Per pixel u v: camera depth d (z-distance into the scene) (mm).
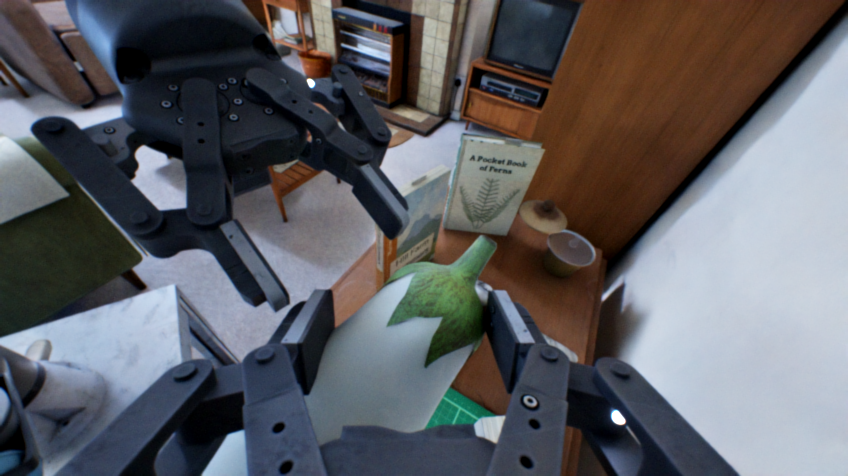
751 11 401
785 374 249
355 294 494
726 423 278
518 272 568
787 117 393
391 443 66
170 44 131
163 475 75
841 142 300
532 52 1890
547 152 645
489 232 628
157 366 488
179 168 1713
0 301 831
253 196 1628
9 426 276
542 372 85
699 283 407
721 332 333
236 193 227
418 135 2296
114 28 121
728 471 61
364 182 154
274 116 147
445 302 116
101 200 105
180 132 127
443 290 119
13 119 1843
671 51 460
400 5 2090
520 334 102
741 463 250
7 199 754
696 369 342
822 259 264
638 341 484
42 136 107
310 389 104
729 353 310
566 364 88
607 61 504
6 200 753
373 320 119
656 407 75
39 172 782
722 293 358
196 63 142
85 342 500
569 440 386
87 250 955
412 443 66
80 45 1824
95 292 1161
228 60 150
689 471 61
